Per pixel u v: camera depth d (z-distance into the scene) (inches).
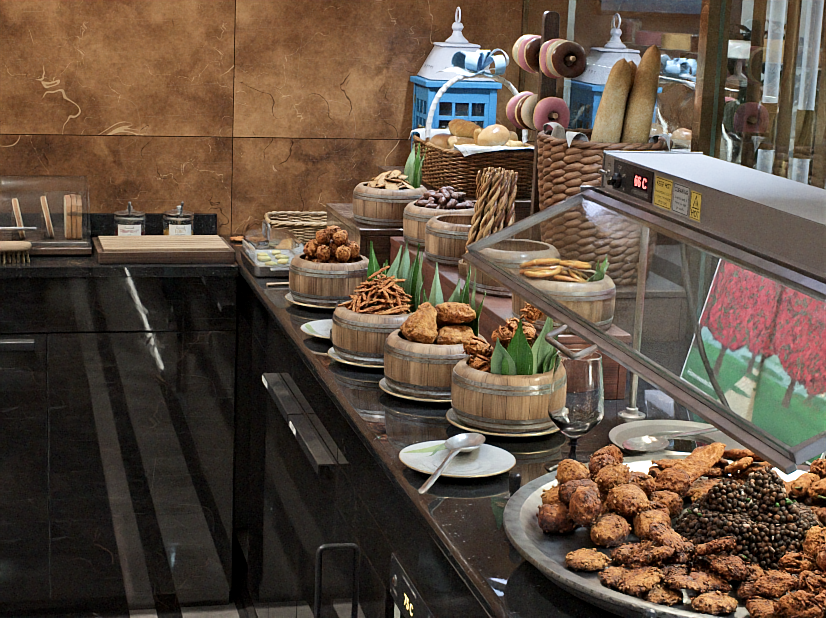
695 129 127.08
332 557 116.84
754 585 68.80
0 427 151.23
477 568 76.39
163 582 158.75
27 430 151.95
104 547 156.42
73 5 160.48
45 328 150.24
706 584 68.53
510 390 96.65
